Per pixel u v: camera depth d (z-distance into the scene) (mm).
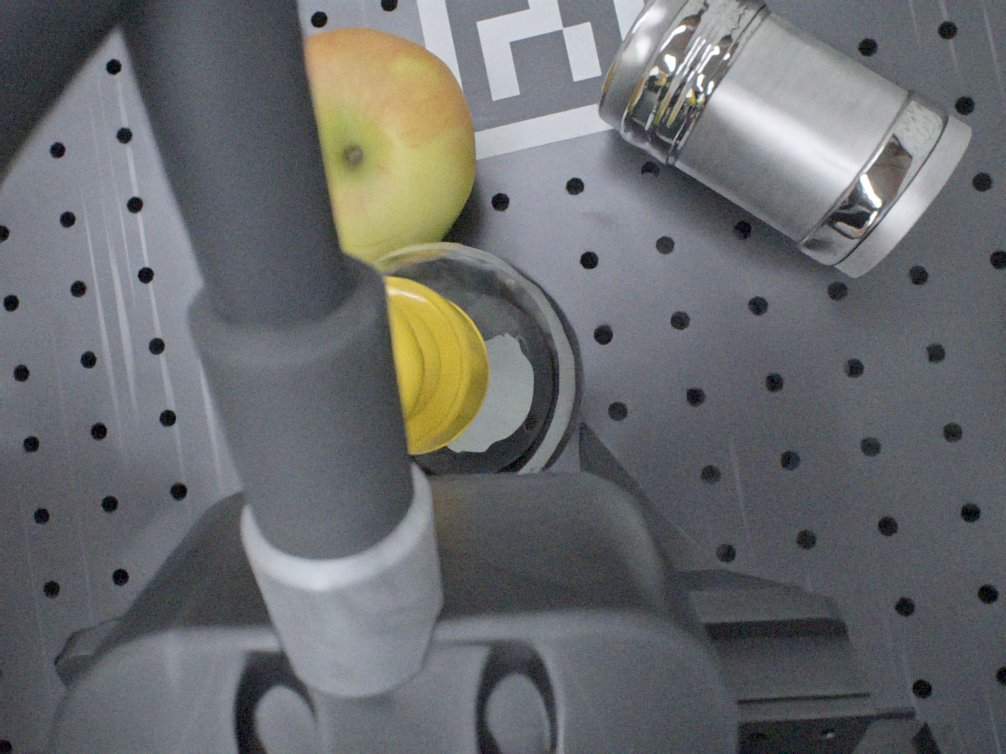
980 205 250
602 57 264
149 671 51
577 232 262
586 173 262
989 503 245
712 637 136
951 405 248
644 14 212
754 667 133
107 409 274
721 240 257
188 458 270
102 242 277
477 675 52
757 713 128
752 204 228
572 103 264
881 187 204
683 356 256
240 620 51
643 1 263
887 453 249
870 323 251
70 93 281
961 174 251
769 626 135
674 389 256
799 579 250
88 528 272
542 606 52
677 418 256
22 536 274
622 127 232
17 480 276
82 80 281
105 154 279
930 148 202
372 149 209
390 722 52
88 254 277
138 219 276
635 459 256
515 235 264
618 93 224
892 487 248
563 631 51
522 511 67
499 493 70
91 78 281
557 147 264
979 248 249
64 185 279
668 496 255
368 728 52
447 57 269
